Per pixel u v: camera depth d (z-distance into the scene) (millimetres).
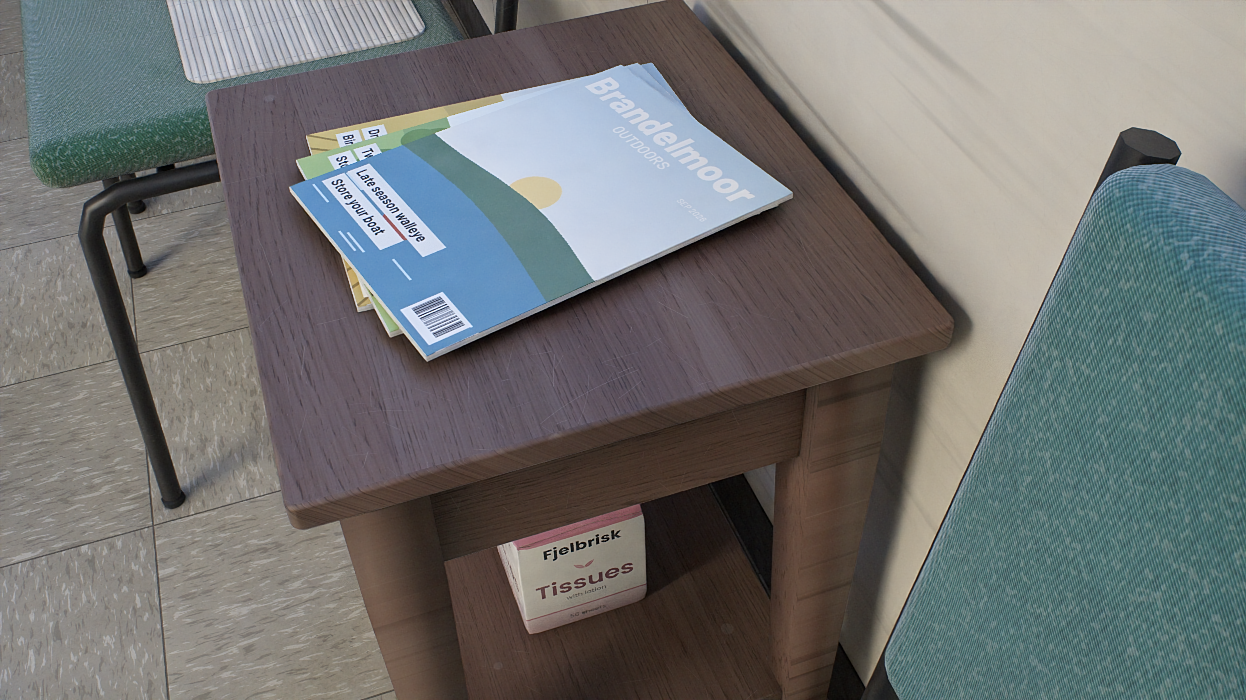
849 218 798
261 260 784
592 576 1046
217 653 1246
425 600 756
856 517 864
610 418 672
